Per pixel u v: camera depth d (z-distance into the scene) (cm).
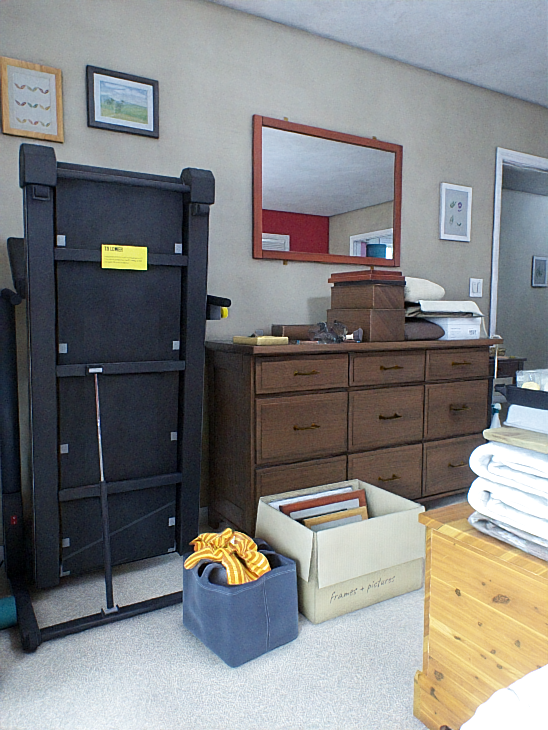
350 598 189.3
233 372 240.2
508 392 133.5
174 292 199.0
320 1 250.6
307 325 272.9
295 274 285.7
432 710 135.6
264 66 266.9
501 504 120.9
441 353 277.7
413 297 260.6
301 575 183.6
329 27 273.2
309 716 141.1
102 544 203.1
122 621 184.4
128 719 140.0
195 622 173.9
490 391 361.1
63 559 196.7
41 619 185.6
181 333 205.1
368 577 192.7
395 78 308.6
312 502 215.4
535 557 111.8
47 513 187.9
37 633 168.8
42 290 173.9
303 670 159.3
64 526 194.6
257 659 164.3
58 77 219.2
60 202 174.3
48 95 218.6
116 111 232.3
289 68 273.9
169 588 206.6
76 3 222.1
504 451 121.6
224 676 156.6
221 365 249.1
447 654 132.4
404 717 140.9
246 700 146.9
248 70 262.8
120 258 184.4
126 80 233.2
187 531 217.2
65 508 193.6
